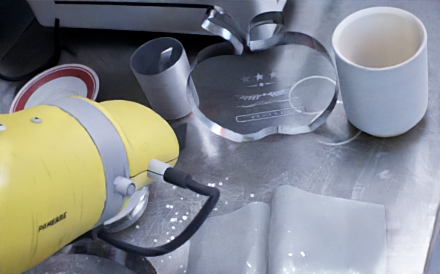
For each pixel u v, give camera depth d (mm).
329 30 690
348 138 586
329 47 672
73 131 326
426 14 668
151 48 653
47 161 301
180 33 754
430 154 549
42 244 303
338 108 613
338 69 540
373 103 531
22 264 299
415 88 523
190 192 593
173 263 546
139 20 729
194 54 722
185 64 627
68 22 783
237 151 611
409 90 521
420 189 529
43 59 796
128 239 575
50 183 299
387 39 569
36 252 302
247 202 568
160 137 382
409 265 486
